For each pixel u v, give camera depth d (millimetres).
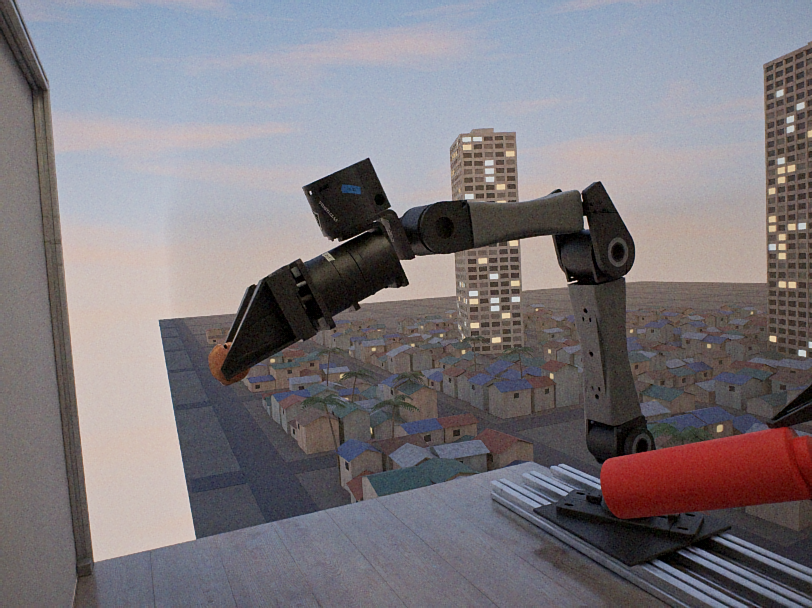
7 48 606
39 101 773
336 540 877
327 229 586
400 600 711
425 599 711
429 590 730
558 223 701
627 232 744
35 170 750
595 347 770
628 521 788
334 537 888
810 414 428
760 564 698
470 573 765
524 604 689
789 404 454
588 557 788
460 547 837
